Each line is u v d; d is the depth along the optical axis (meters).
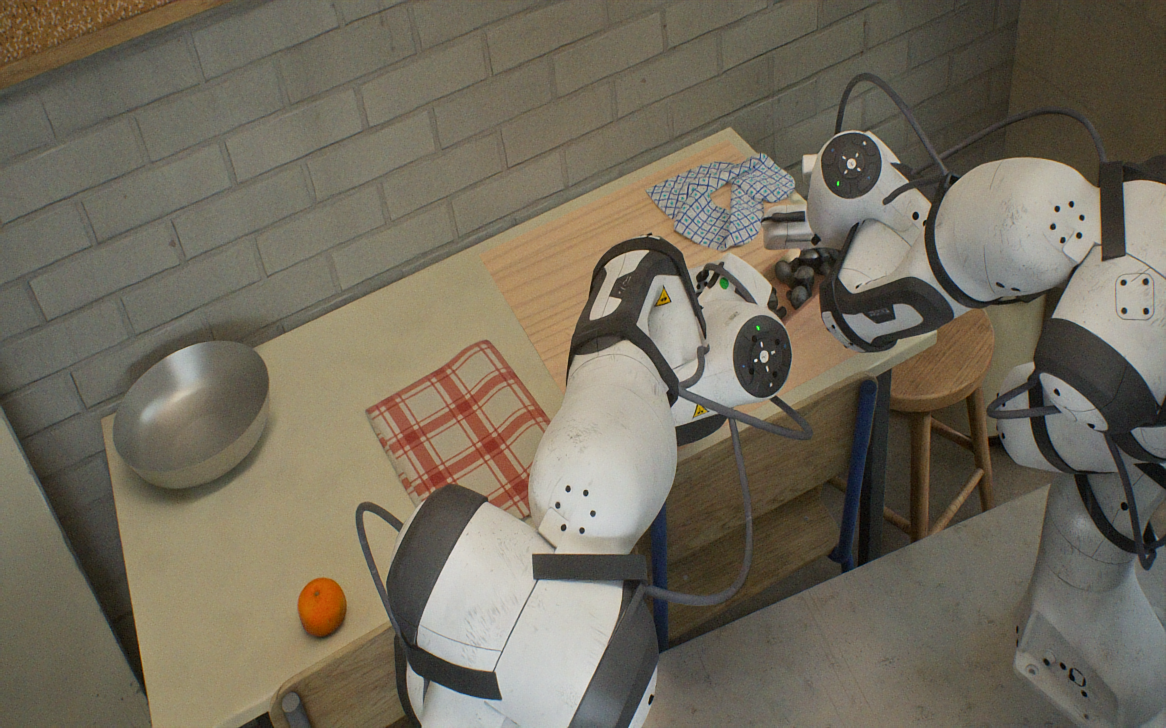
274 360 1.864
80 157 1.636
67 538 1.766
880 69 2.247
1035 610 1.431
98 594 2.000
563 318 1.830
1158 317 0.942
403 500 1.619
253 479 1.689
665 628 1.678
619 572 0.840
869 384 1.568
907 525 2.188
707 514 1.595
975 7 2.283
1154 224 0.957
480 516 0.844
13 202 1.624
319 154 1.799
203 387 1.807
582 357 0.998
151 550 1.624
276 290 1.877
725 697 1.511
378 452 1.689
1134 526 1.166
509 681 0.812
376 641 1.400
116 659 1.873
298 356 1.862
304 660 1.460
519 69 1.888
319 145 1.792
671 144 2.102
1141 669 1.372
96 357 1.791
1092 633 1.385
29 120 1.582
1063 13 2.229
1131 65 2.113
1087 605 1.380
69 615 1.786
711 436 1.617
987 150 2.499
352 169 1.837
